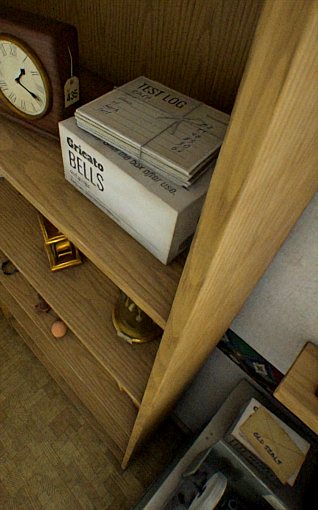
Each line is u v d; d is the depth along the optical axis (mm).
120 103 395
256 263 429
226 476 705
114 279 379
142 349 664
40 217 727
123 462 1279
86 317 701
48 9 681
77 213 426
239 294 507
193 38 479
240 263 321
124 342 671
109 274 382
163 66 544
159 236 360
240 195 178
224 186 182
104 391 927
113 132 360
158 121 375
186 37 486
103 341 670
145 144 345
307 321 623
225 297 394
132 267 378
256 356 806
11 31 424
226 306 467
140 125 367
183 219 335
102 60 643
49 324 1044
